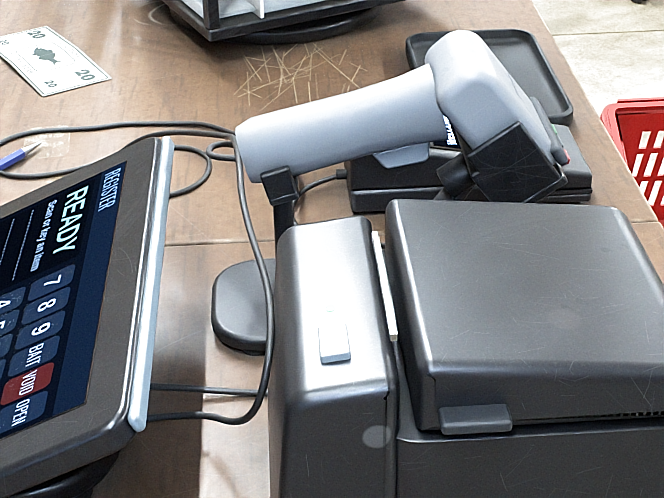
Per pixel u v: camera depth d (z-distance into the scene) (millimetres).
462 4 1224
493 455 520
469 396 502
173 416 663
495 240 583
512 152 672
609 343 516
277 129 688
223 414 685
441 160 848
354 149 695
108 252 658
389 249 600
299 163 696
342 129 687
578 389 504
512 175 679
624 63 3352
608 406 510
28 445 542
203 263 821
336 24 1152
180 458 655
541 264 567
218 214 876
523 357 503
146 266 633
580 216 609
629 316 535
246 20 1091
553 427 519
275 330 606
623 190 894
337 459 516
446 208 606
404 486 529
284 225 729
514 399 505
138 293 609
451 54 681
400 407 533
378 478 523
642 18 3632
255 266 791
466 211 605
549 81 1042
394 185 856
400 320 563
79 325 607
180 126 1000
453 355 501
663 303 547
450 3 1227
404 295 544
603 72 3303
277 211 724
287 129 687
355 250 586
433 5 1223
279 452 536
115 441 530
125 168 739
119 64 1112
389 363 510
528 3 1223
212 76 1085
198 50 1137
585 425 520
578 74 3296
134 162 741
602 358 506
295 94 1049
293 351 528
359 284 561
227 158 709
